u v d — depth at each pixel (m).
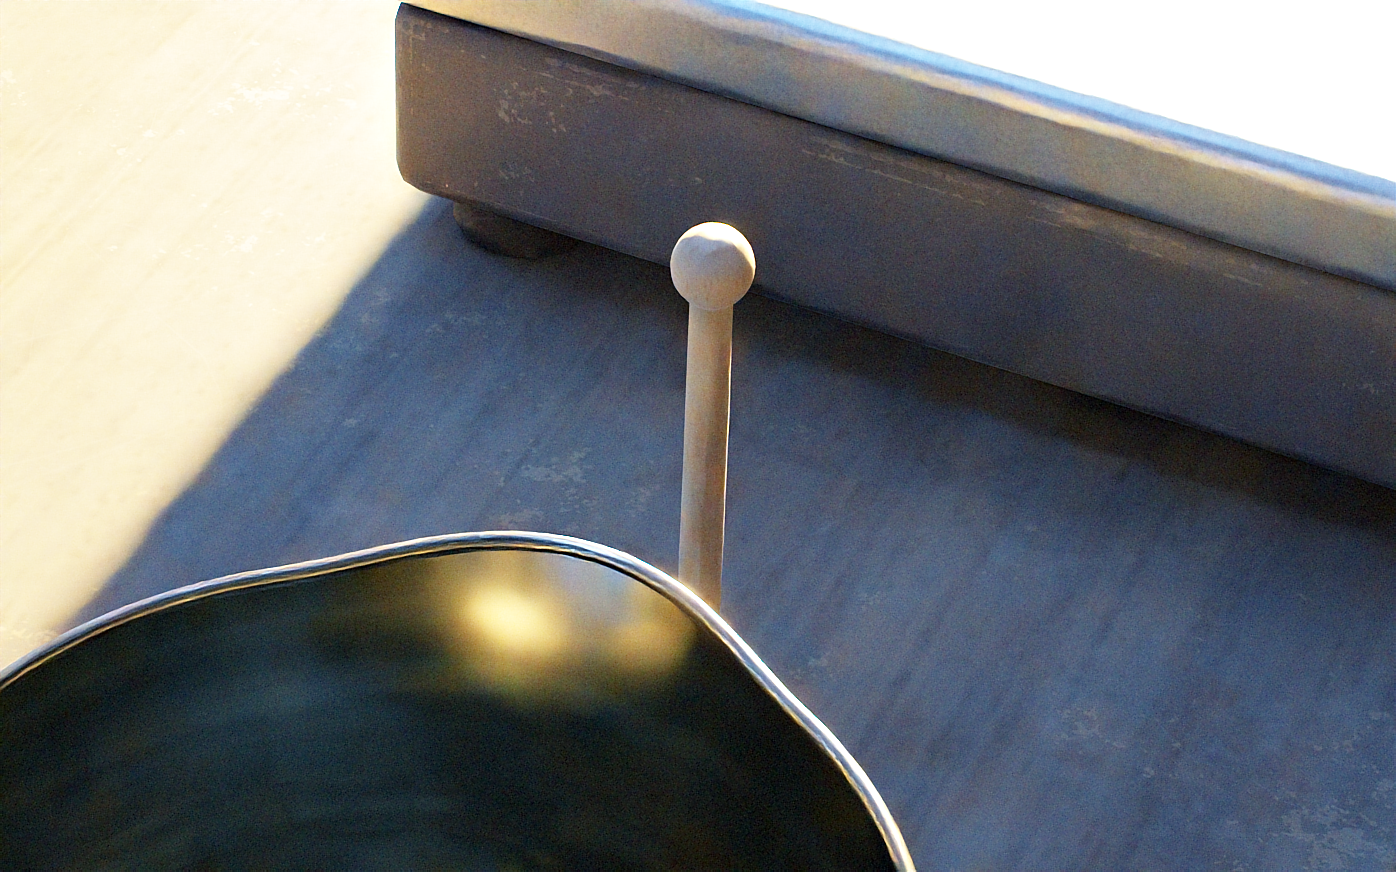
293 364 0.698
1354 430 0.657
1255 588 0.663
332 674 0.493
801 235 0.682
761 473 0.680
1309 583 0.664
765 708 0.473
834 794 0.465
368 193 0.739
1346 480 0.686
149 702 0.485
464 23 0.689
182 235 0.726
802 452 0.685
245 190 0.738
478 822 0.509
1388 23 0.657
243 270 0.718
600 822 0.502
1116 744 0.632
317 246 0.725
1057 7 0.657
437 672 0.495
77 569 0.653
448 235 0.729
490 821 0.508
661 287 0.720
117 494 0.669
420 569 0.488
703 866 0.495
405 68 0.699
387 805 0.508
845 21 0.651
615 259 0.726
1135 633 0.653
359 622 0.490
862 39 0.648
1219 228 0.638
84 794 0.486
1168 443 0.692
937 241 0.670
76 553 0.657
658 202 0.692
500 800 0.506
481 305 0.714
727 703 0.479
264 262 0.721
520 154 0.699
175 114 0.756
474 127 0.699
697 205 0.688
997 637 0.650
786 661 0.644
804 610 0.653
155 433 0.682
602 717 0.493
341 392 0.692
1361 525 0.677
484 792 0.506
